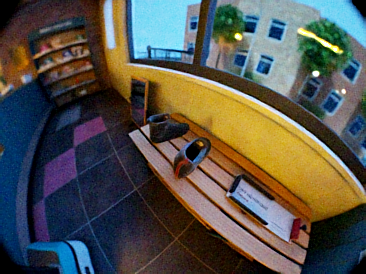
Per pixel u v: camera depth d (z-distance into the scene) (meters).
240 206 0.305
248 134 0.459
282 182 0.402
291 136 0.303
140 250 0.405
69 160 0.734
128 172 0.799
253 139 0.450
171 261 0.382
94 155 0.851
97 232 0.409
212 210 0.310
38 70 0.643
